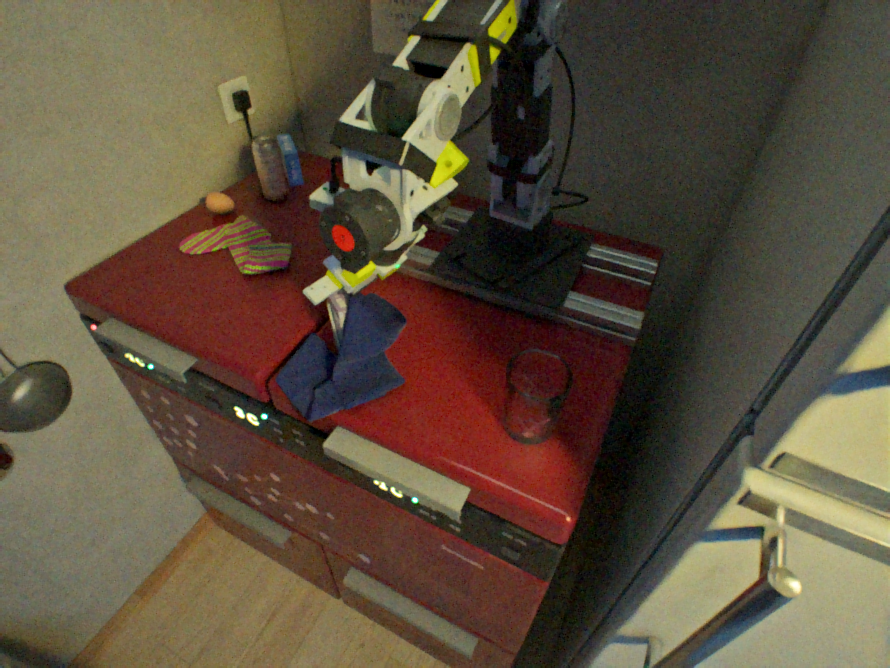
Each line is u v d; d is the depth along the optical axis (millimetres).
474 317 816
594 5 871
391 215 463
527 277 821
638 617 584
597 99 964
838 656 454
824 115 499
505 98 651
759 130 871
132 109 927
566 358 754
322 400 680
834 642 444
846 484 332
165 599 1393
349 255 465
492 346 769
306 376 714
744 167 917
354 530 922
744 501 386
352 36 1118
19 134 779
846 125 414
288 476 908
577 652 897
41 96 789
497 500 607
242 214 1033
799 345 358
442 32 460
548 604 1403
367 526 877
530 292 794
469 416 674
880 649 421
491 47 475
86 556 1164
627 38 878
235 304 830
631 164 1010
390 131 468
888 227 288
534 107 634
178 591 1409
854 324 278
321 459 785
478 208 978
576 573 1466
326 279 564
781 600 345
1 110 748
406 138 417
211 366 762
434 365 739
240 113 1142
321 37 1155
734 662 547
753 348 461
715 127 900
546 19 545
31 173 812
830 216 376
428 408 682
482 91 1059
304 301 838
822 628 440
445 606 952
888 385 280
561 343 776
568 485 602
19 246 832
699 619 525
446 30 460
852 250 312
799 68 746
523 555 667
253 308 823
